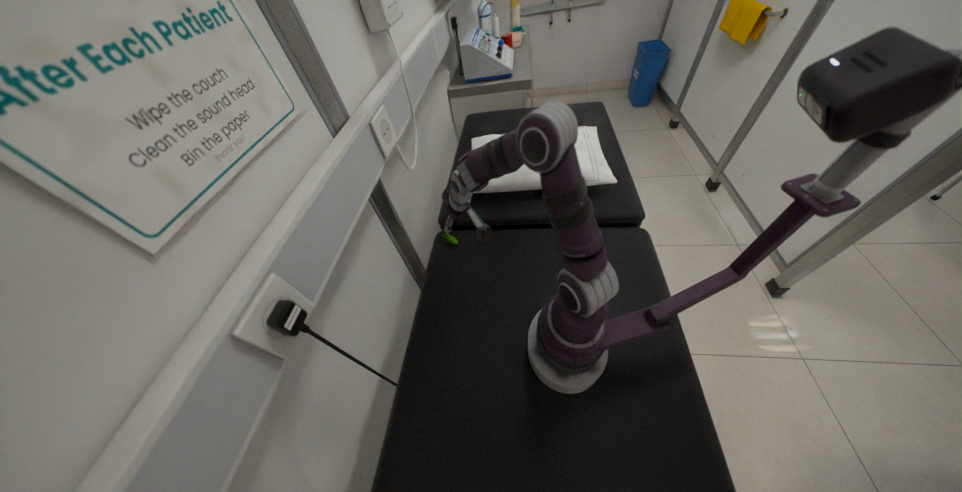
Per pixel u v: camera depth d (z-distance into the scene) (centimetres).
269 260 33.3
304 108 43.7
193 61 27.8
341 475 52.5
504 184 79.8
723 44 149.3
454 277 70.7
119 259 22.9
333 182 44.9
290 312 32.7
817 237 100.1
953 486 75.8
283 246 35.3
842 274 119.5
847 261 122.6
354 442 56.9
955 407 85.9
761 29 120.8
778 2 114.8
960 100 64.6
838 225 92.7
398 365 78.0
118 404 22.7
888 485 78.8
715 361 108.8
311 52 44.5
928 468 79.1
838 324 107.9
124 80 22.7
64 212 19.8
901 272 115.1
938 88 19.1
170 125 26.0
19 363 17.8
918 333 100.5
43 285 18.9
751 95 130.8
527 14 224.0
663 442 43.1
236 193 33.1
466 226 82.9
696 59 173.8
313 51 45.0
